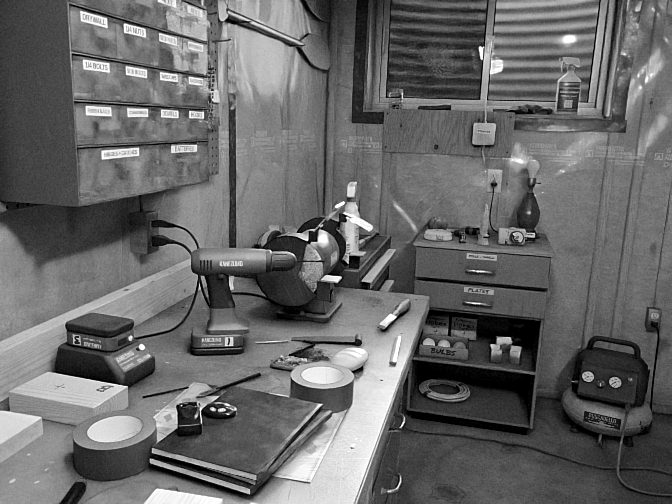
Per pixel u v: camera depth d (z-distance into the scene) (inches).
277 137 101.64
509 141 120.68
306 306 62.53
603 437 113.76
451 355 114.35
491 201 119.08
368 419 41.99
